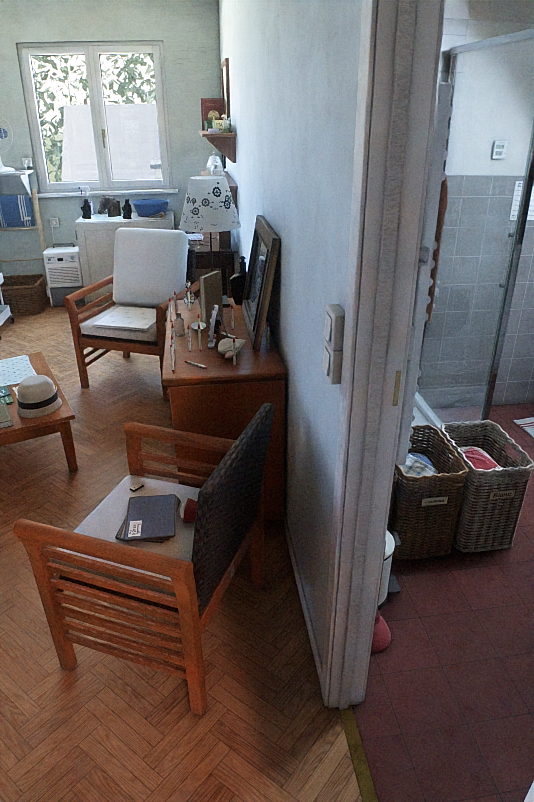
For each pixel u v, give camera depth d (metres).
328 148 1.211
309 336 1.568
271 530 2.321
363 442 1.203
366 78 0.888
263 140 2.258
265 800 1.397
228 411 2.048
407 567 2.146
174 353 2.038
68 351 4.107
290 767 1.474
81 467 2.759
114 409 3.300
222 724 1.584
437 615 1.935
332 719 1.597
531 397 3.353
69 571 1.521
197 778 1.447
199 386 1.986
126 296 3.572
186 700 1.652
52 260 4.869
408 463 2.221
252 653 1.802
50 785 1.423
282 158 1.823
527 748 1.506
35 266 5.201
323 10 1.165
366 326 1.079
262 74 2.161
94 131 4.758
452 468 2.154
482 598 2.001
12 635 1.856
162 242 3.440
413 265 1.035
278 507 2.283
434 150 1.074
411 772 1.457
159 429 1.900
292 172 1.661
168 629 1.491
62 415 2.571
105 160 4.878
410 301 1.074
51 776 1.444
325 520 1.509
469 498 2.104
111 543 1.395
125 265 3.538
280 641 1.844
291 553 2.158
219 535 1.441
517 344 3.170
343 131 1.084
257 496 1.796
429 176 1.098
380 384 1.129
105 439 2.997
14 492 2.574
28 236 5.069
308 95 1.371
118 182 4.976
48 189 4.943
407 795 1.404
